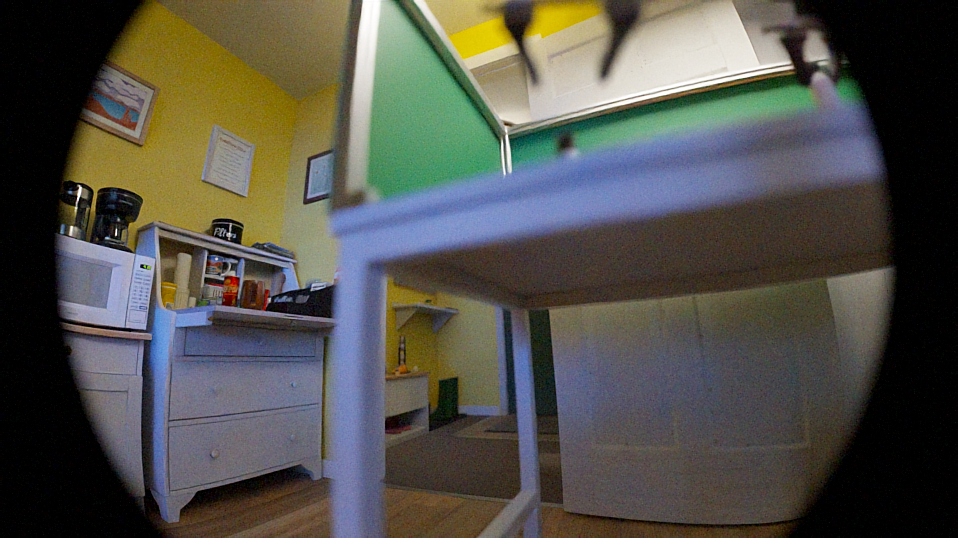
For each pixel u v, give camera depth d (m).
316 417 1.731
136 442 1.039
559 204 0.354
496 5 0.357
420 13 0.753
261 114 2.183
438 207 0.400
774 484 0.924
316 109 2.372
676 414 1.117
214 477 1.219
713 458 1.032
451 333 3.809
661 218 0.337
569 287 0.949
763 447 0.971
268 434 1.473
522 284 0.879
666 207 0.313
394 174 0.621
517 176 0.368
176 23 1.664
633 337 1.239
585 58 1.553
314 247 2.080
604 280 0.871
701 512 1.011
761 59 1.315
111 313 1.060
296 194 2.252
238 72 2.042
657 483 1.098
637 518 1.102
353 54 0.538
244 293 1.308
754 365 1.032
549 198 0.360
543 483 1.562
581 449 1.245
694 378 1.111
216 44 1.906
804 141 0.274
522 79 2.413
